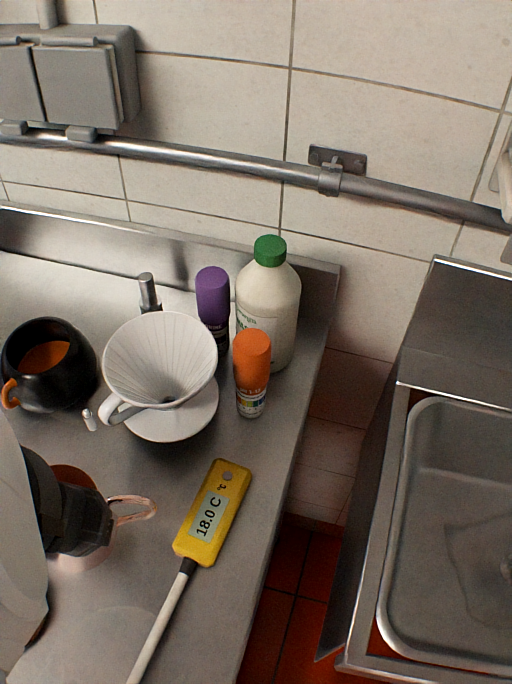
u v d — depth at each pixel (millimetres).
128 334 543
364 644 472
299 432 595
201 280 563
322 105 482
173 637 456
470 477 712
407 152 495
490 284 569
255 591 487
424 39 403
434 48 407
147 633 457
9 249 763
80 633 453
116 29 452
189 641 455
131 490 546
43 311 693
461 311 614
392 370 736
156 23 456
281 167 498
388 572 516
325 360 790
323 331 682
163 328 557
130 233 666
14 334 590
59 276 733
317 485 1145
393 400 644
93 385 625
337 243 612
